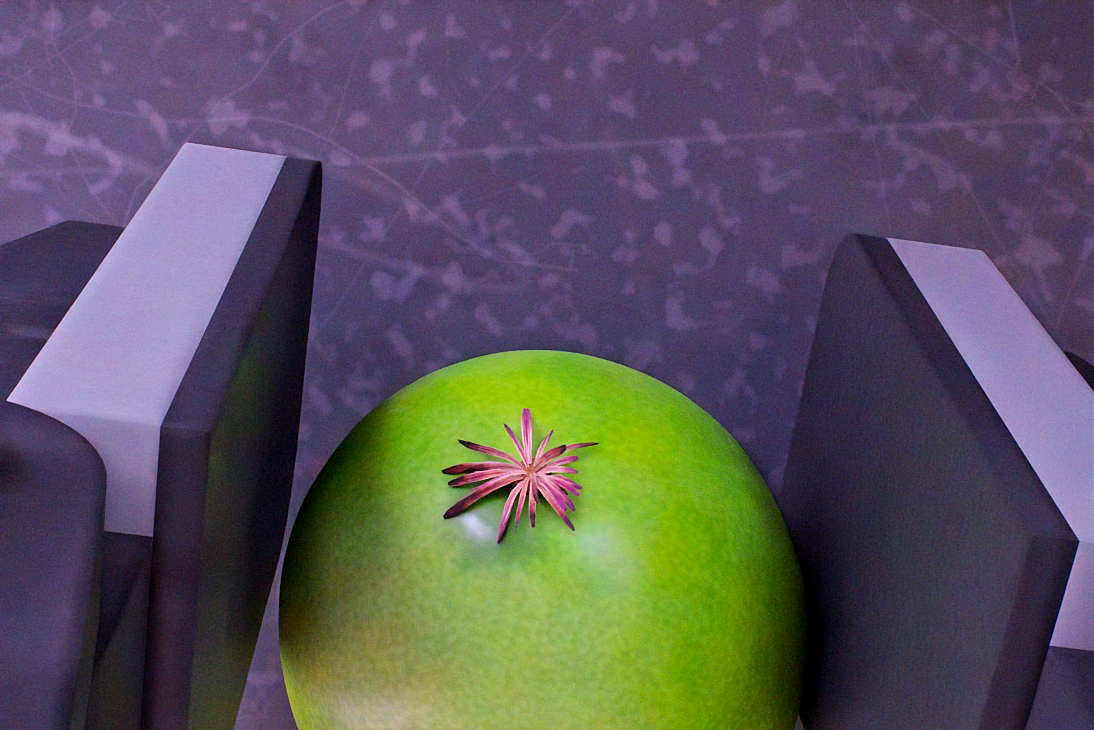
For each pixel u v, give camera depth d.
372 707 0.076
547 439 0.075
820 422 0.091
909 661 0.070
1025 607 0.059
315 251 0.093
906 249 0.088
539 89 0.101
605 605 0.074
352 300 0.101
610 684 0.074
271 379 0.076
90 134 0.100
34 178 0.100
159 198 0.078
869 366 0.083
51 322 0.074
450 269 0.101
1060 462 0.065
